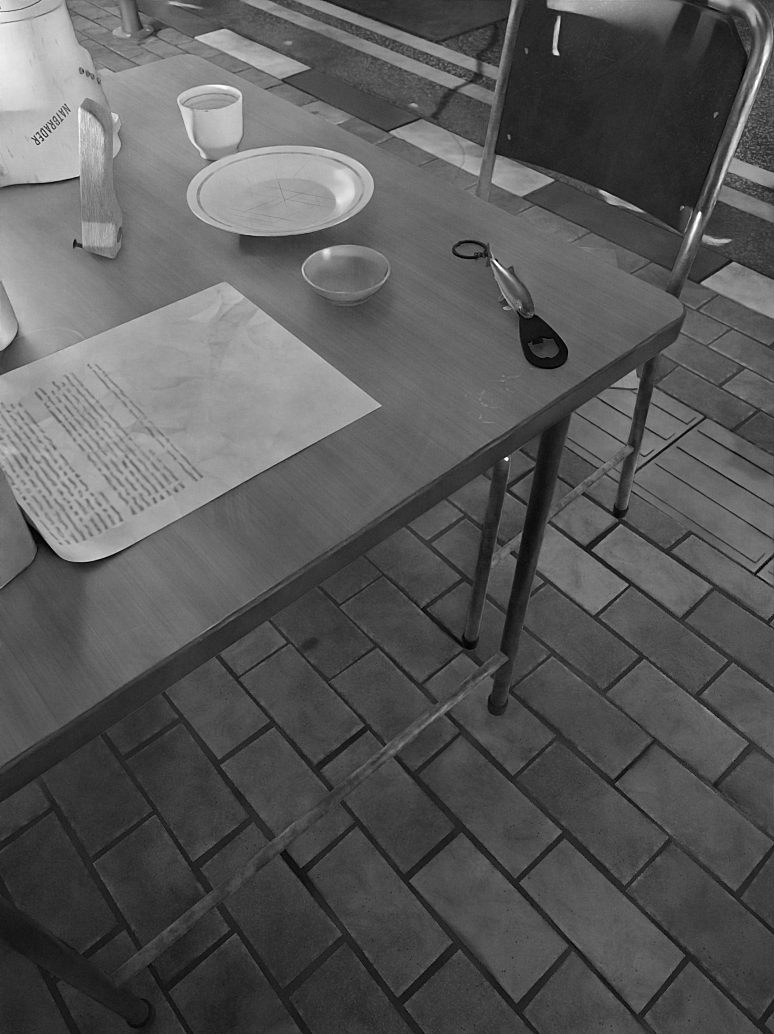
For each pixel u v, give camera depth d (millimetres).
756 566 1413
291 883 1064
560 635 1320
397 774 1163
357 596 1374
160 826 1116
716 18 927
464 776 1161
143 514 504
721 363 1792
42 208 770
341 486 520
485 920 1031
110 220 678
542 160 1186
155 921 1034
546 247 714
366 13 3378
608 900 1046
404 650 1301
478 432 553
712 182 996
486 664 1079
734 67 931
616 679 1266
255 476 527
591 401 1712
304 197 771
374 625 1334
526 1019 961
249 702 1243
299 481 524
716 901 1044
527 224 741
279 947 1014
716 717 1219
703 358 1805
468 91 2821
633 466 1371
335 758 1181
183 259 706
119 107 927
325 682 1266
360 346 620
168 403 575
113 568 477
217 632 451
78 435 554
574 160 1154
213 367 603
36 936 648
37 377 597
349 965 999
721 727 1206
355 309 653
